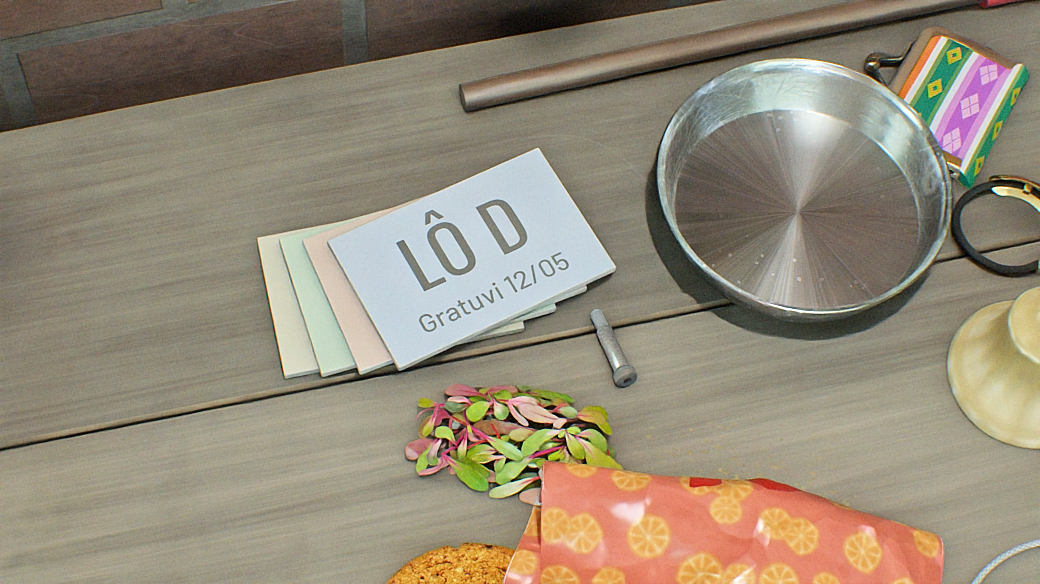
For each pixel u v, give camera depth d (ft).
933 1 3.351
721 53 3.301
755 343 3.050
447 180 3.196
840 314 2.981
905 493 2.922
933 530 2.891
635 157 3.228
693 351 3.040
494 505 2.897
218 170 3.195
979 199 3.205
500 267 3.048
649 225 3.161
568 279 3.040
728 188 3.150
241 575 2.828
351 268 3.040
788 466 2.941
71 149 3.210
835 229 3.115
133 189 3.172
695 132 3.171
